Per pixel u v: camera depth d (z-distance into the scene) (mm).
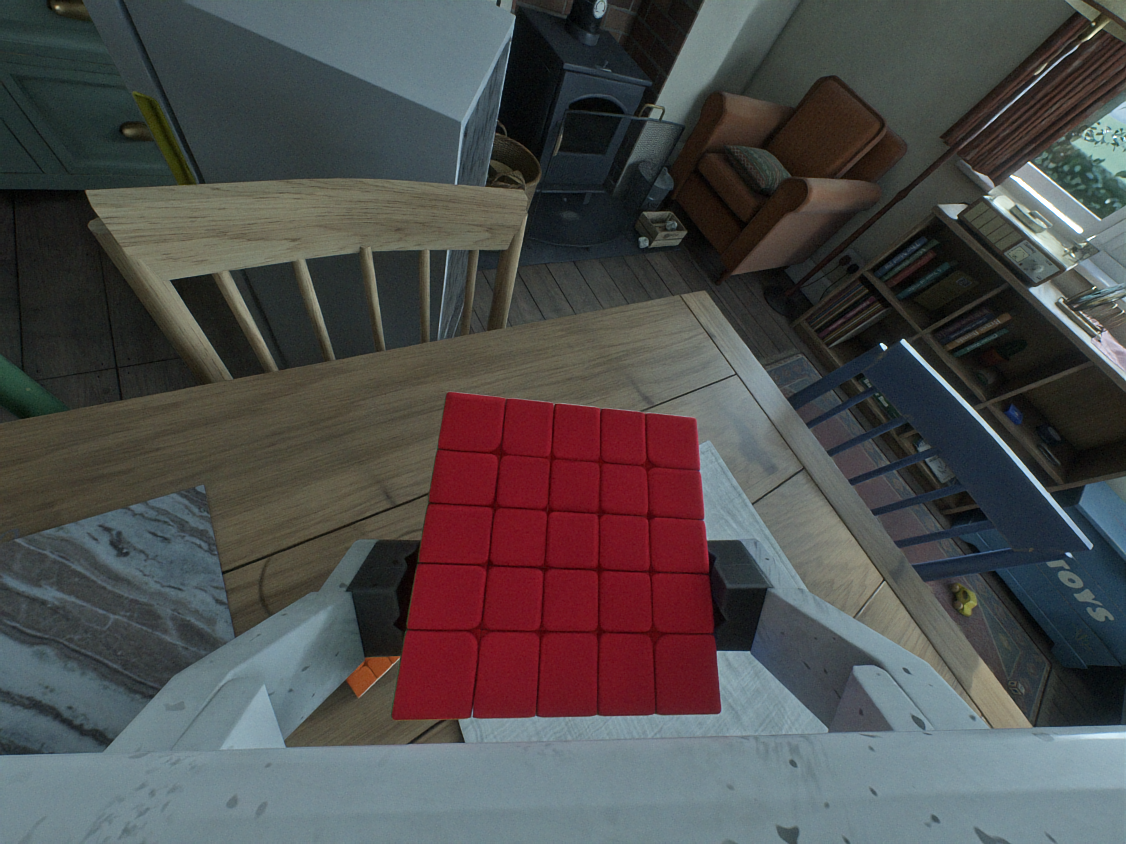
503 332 521
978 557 633
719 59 1795
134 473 317
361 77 505
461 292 1230
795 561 509
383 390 424
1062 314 1464
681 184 2124
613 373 556
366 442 392
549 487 85
